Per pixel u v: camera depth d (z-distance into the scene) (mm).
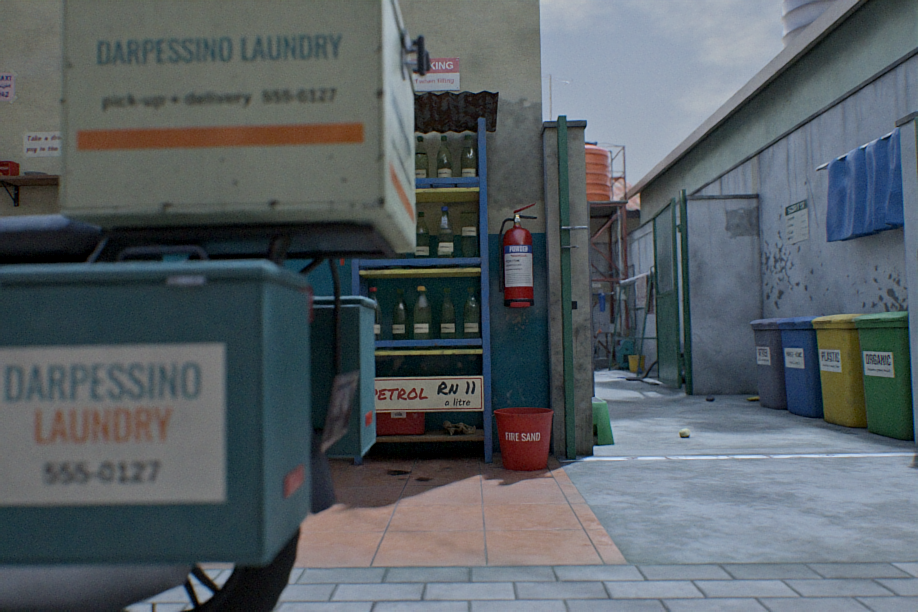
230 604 1075
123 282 739
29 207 3383
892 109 4094
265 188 898
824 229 4903
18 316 725
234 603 1072
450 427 3127
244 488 711
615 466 2873
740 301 5969
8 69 3419
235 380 716
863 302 4435
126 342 721
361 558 1744
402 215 1104
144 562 710
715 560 1679
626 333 10629
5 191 3390
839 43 5811
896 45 5044
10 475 717
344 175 896
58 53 3416
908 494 2302
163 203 900
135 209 902
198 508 711
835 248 4761
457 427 3140
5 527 715
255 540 708
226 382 716
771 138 7143
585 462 2974
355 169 896
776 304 5694
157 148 904
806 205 5149
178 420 715
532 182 3326
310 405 1336
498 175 3331
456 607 1419
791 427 3910
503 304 3201
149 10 913
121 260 863
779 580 1537
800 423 4067
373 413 1495
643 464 2905
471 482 2615
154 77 908
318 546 1850
